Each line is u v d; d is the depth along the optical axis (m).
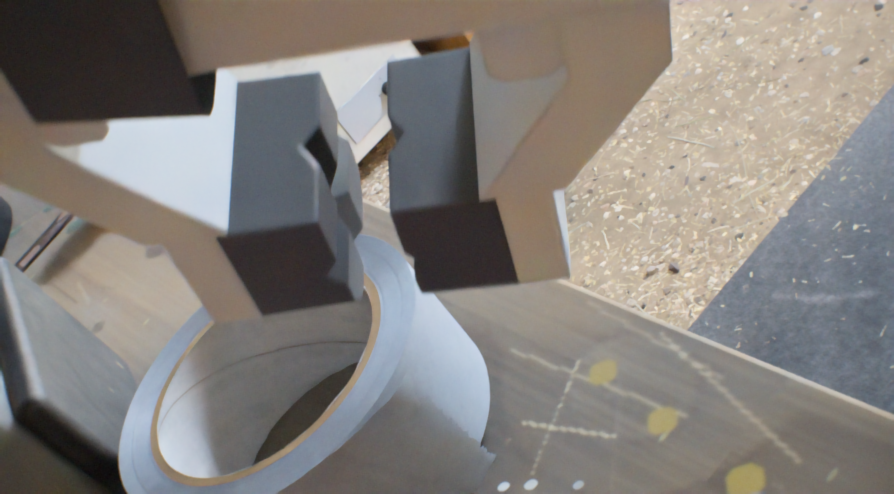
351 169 0.140
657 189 1.950
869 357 1.544
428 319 0.409
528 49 0.101
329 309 0.461
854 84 1.879
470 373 0.422
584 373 0.418
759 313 1.679
